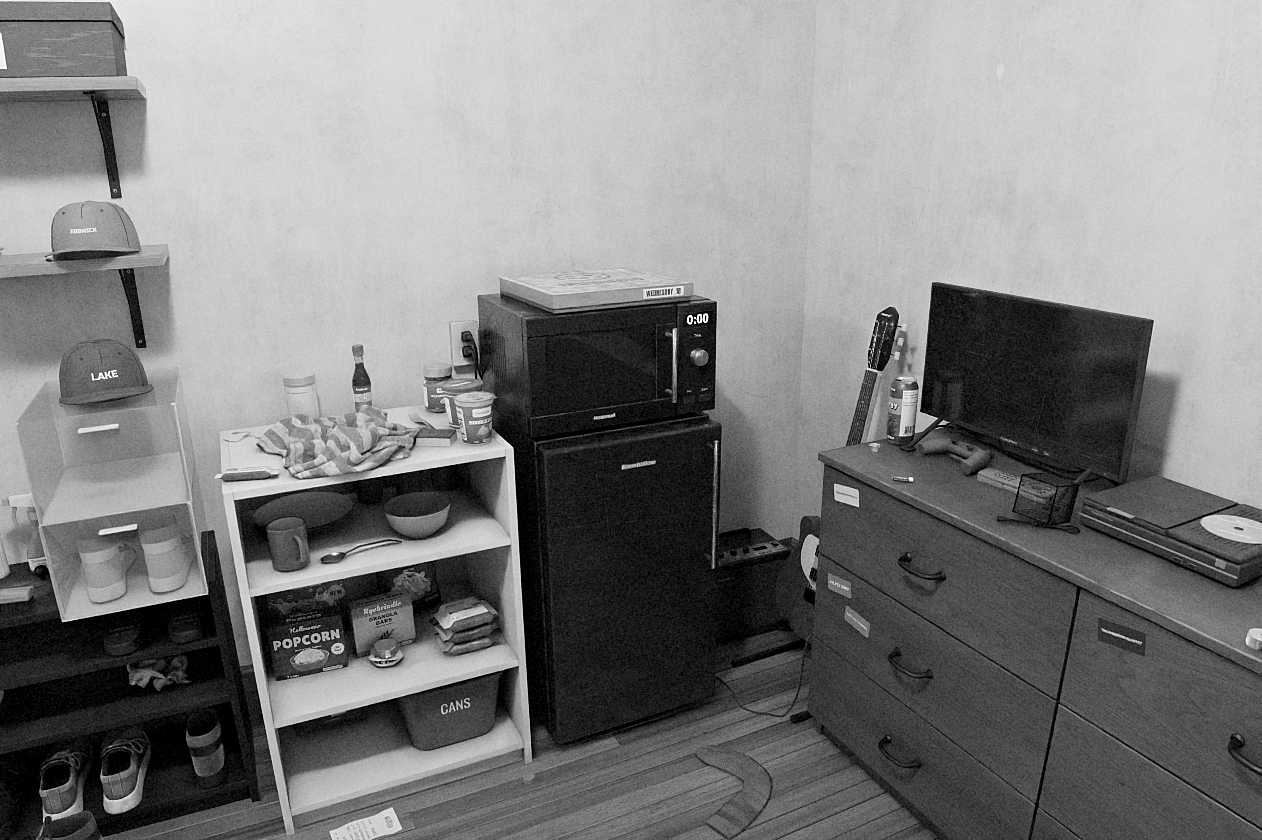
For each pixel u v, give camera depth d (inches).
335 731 84.02
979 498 66.45
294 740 82.59
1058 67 69.83
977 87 77.78
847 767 82.23
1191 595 50.87
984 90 77.12
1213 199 60.03
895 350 93.12
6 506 73.36
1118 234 67.37
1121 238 67.19
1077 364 64.59
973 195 80.24
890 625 72.35
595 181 90.14
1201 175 60.54
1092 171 68.59
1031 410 69.15
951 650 66.04
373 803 77.74
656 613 84.46
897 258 90.76
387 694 74.59
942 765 68.63
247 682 87.10
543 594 80.99
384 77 78.10
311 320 81.12
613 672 84.07
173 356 76.47
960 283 83.36
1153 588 51.87
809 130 100.22
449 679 76.99
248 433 77.90
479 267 87.09
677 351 79.91
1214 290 61.00
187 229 74.20
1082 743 55.73
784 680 96.51
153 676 74.61
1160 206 63.80
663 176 93.47
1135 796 52.39
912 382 77.19
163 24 69.07
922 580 68.02
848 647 78.17
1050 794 58.72
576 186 89.35
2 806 68.59
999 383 71.77
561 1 83.37
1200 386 63.02
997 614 61.25
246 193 75.58
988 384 72.88
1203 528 54.64
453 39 79.87
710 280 99.73
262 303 78.72
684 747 85.56
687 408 82.07
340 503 80.83
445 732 81.07
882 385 95.84
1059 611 56.20
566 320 74.00
